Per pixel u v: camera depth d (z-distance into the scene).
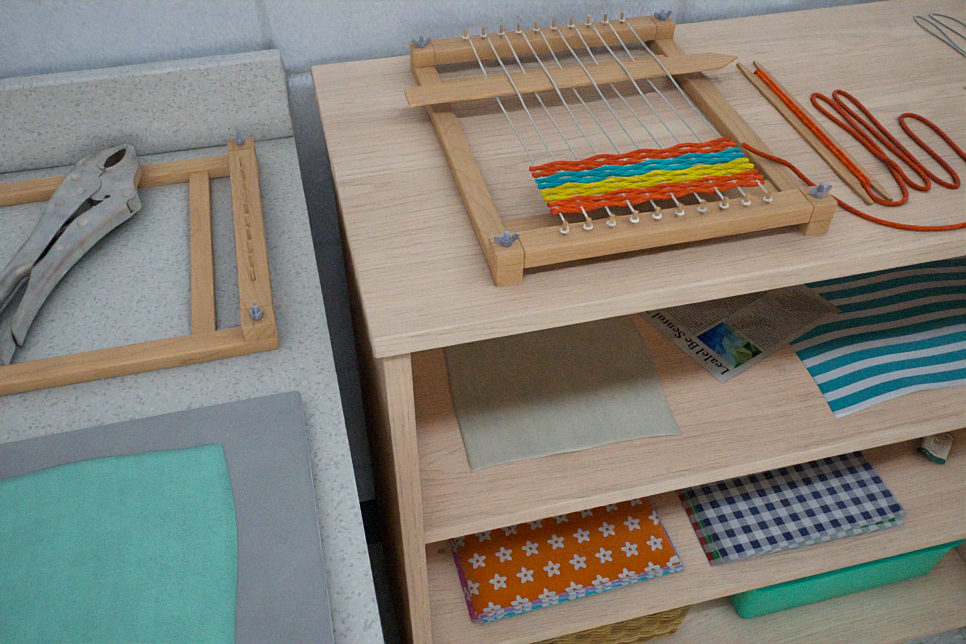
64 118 0.746
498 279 0.568
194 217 0.709
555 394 0.837
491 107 0.736
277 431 0.547
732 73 0.780
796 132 0.710
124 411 0.574
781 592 1.119
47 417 0.570
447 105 0.715
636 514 0.997
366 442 1.194
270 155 0.790
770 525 0.991
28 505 0.506
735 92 0.756
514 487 0.761
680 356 0.875
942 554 1.165
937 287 0.951
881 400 0.834
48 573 0.475
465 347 0.882
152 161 0.782
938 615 1.172
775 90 0.747
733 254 0.598
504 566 0.949
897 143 0.694
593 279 0.579
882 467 1.061
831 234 0.615
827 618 1.168
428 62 0.758
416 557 0.728
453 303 0.562
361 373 0.981
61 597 0.465
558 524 0.987
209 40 0.770
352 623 0.469
